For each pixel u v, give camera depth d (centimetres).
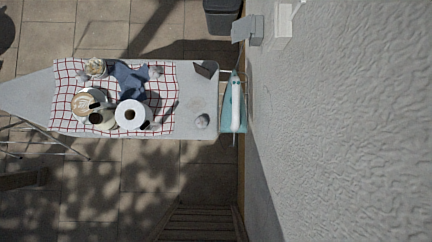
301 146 43.2
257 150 91.2
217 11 151.8
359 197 25.3
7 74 188.9
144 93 97.3
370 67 23.9
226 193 178.5
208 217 139.0
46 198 178.5
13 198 178.6
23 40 191.9
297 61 46.3
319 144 35.6
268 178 70.7
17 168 181.0
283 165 54.8
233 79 87.5
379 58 22.6
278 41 51.2
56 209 177.6
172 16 193.7
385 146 21.5
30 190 179.6
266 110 75.4
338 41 30.4
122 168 180.8
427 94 17.3
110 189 179.1
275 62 64.4
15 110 97.8
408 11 19.2
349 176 27.3
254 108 100.8
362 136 25.0
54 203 178.1
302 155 42.6
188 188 179.0
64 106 97.8
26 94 98.5
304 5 43.0
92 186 179.4
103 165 181.1
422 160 17.6
